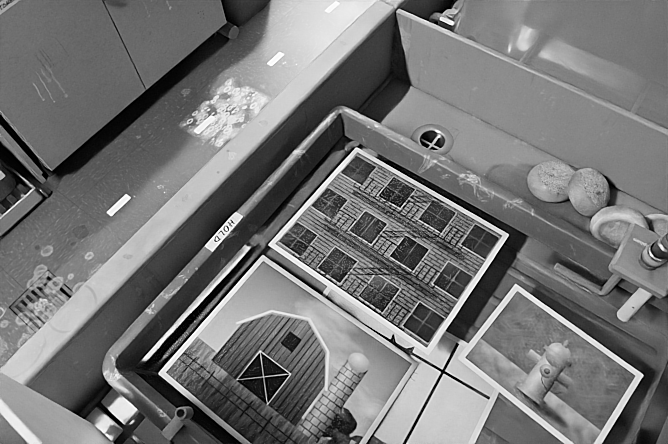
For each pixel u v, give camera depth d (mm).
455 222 708
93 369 648
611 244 750
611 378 598
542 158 851
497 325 636
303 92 743
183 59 2078
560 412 582
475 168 846
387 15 819
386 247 694
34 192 1723
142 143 1892
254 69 2054
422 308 650
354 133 776
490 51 777
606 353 613
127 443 633
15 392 419
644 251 601
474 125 890
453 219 711
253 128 714
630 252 621
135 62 1775
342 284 670
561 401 588
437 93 911
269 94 1984
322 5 2228
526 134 852
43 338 577
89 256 1671
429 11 945
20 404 394
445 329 636
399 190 737
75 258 1669
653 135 704
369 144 770
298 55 2082
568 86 737
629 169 772
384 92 935
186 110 1962
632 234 632
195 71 2062
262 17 2205
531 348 620
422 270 676
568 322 633
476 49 786
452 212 716
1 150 1881
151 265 637
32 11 1387
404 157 745
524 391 596
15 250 1693
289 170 722
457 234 699
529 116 819
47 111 1588
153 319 623
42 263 1665
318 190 743
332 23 2168
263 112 727
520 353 617
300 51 2093
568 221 791
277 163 770
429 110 910
